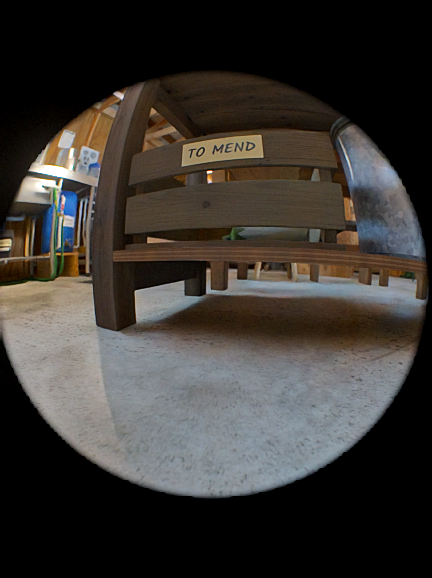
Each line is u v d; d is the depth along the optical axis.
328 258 0.230
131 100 0.299
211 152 0.278
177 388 0.197
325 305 0.590
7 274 1.177
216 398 0.181
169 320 0.447
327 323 0.409
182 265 0.631
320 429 0.119
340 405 0.143
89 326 0.368
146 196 0.322
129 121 0.304
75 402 0.141
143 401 0.168
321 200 0.237
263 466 0.091
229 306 0.595
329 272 1.871
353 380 0.180
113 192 0.326
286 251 0.247
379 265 0.205
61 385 0.160
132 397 0.172
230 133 0.264
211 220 0.291
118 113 0.313
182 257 0.293
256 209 0.269
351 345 0.278
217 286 0.904
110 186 0.328
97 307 0.365
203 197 0.291
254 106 0.486
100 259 0.349
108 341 0.306
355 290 0.918
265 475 0.082
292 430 0.126
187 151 0.290
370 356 0.227
